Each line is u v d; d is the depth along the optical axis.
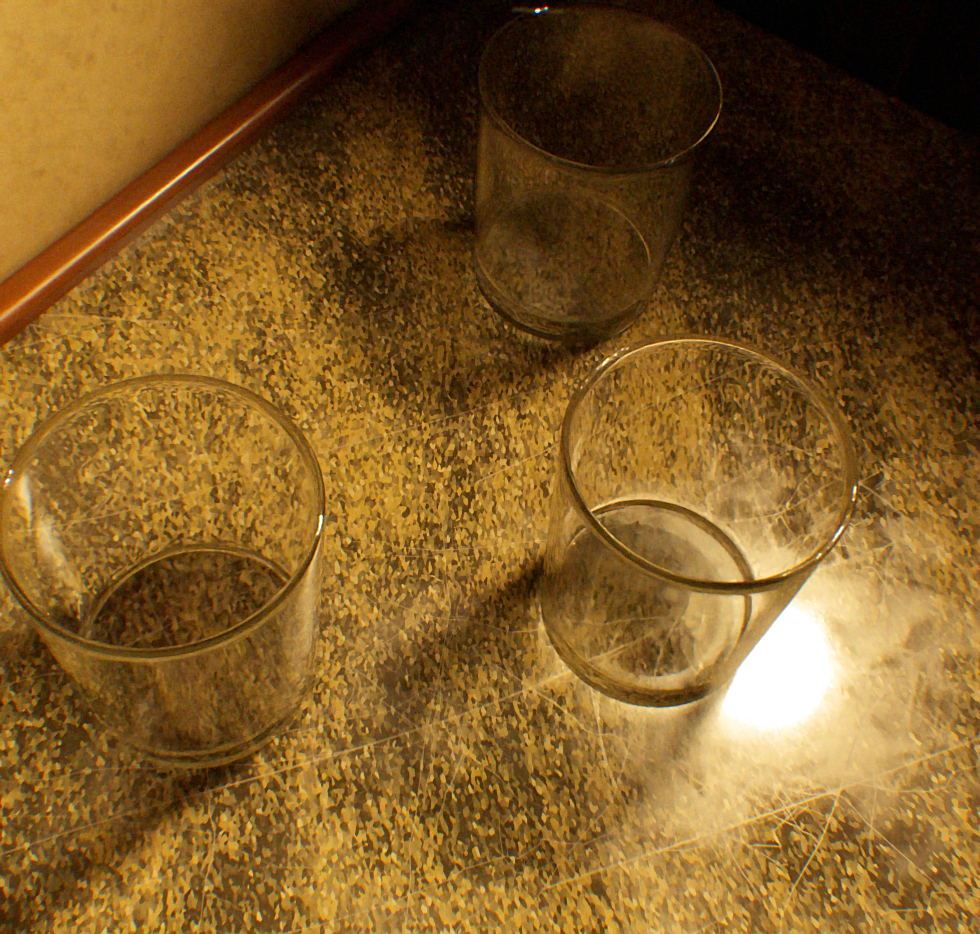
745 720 0.394
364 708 0.385
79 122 0.439
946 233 0.516
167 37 0.453
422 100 0.529
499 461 0.437
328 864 0.359
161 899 0.350
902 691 0.404
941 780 0.389
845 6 1.771
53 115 0.426
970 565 0.432
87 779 0.365
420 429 0.441
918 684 0.406
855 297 0.493
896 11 1.730
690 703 0.395
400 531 0.419
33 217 0.445
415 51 0.545
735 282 0.491
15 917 0.344
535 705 0.390
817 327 0.483
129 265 0.468
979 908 0.369
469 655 0.397
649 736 0.388
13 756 0.367
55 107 0.425
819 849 0.374
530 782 0.377
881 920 0.365
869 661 0.409
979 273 0.506
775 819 0.378
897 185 0.528
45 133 0.428
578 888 0.362
